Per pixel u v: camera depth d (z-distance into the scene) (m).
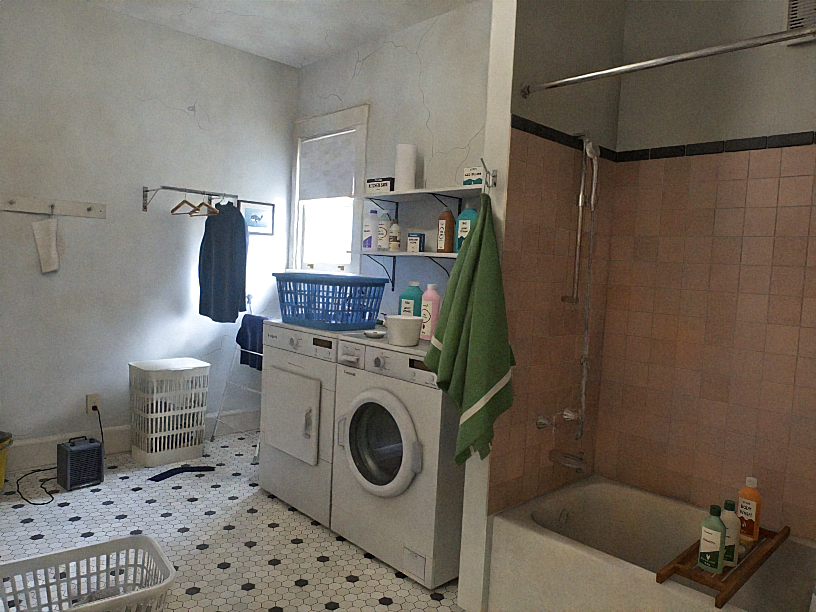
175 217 3.943
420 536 2.403
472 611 2.237
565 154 2.343
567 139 2.336
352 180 4.023
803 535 2.123
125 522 2.850
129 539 2.153
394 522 2.517
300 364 3.029
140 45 3.695
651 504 2.471
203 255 3.932
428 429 2.364
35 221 3.382
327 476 2.868
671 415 2.468
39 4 3.300
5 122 3.240
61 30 3.387
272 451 3.240
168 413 3.640
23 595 2.199
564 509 2.418
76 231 3.535
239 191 4.248
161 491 3.248
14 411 3.387
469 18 3.256
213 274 3.842
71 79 3.446
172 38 3.827
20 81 3.271
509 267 2.148
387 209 3.768
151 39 3.737
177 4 3.444
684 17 2.418
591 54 2.431
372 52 3.860
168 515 2.954
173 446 3.689
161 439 3.629
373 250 3.593
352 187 4.022
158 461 3.630
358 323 3.004
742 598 2.187
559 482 2.525
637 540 2.492
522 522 2.147
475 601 2.226
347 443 2.678
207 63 4.003
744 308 2.261
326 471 2.873
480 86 3.205
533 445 2.363
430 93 3.480
